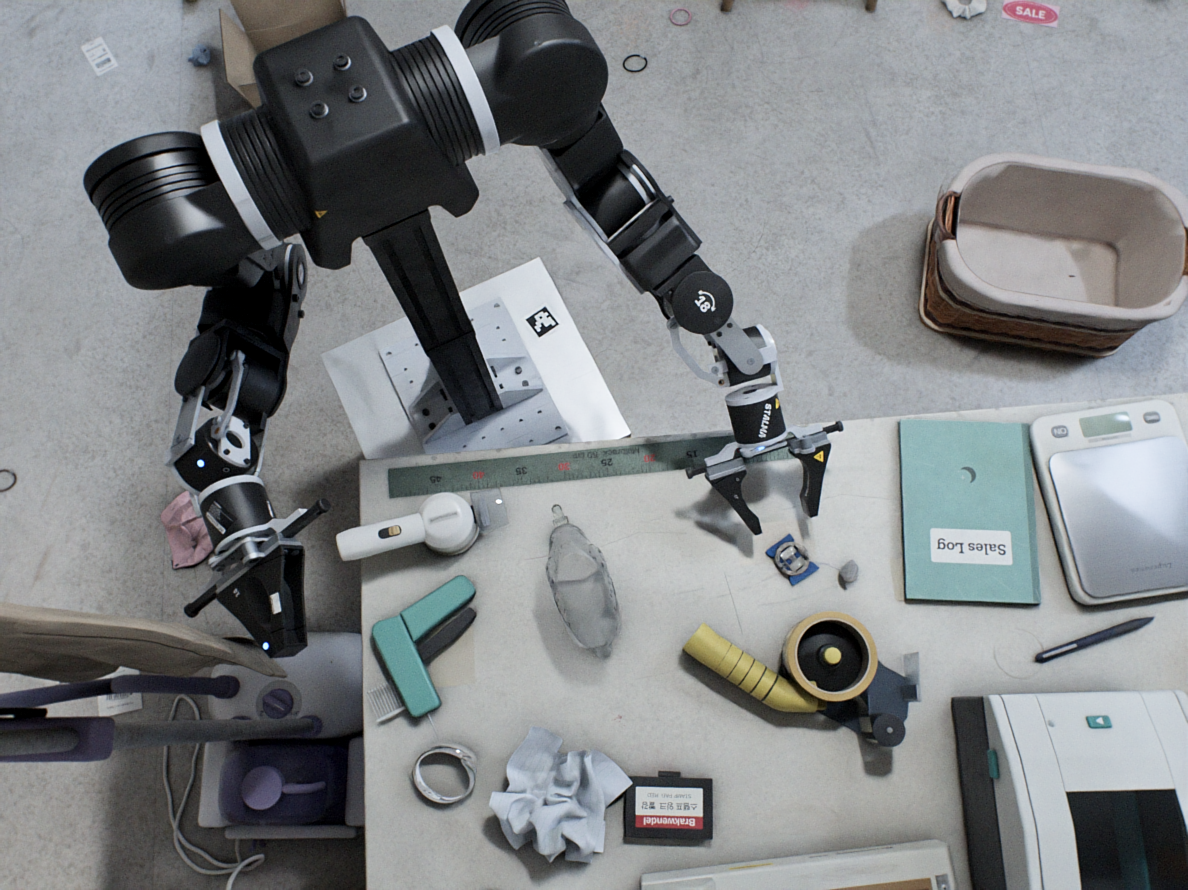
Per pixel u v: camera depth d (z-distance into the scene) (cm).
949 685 108.7
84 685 154.4
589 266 203.1
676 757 107.3
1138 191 183.4
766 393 104.4
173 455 86.0
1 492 193.0
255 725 132.0
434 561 113.3
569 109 79.9
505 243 204.8
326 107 71.6
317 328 200.7
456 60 74.6
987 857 98.5
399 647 108.7
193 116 214.0
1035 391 194.3
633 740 107.8
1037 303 175.0
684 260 99.5
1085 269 198.9
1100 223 194.7
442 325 110.0
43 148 212.7
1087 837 103.3
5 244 206.9
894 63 214.1
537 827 99.4
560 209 206.5
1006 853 93.6
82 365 199.6
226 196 73.3
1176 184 205.3
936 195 205.7
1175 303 174.6
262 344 93.4
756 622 110.9
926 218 204.4
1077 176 183.1
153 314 202.2
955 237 178.9
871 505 114.0
